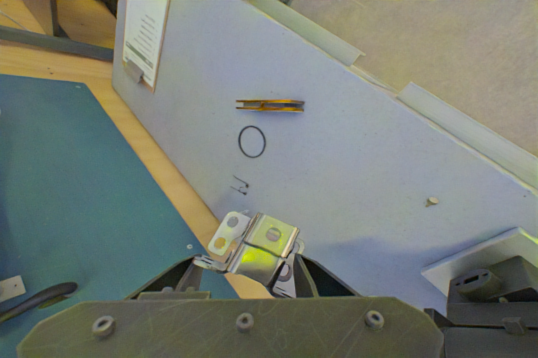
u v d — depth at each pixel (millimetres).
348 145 355
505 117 860
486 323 197
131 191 581
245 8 413
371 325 66
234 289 517
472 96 902
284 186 456
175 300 71
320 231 428
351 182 367
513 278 223
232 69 468
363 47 1099
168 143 708
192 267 119
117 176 595
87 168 572
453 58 910
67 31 1061
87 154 602
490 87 865
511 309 200
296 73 381
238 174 536
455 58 907
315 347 60
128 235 498
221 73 491
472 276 247
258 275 115
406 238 335
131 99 797
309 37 417
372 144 333
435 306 332
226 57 471
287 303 72
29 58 801
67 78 813
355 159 354
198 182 654
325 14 1171
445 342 172
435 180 295
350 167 362
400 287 358
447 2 883
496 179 258
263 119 449
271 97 424
